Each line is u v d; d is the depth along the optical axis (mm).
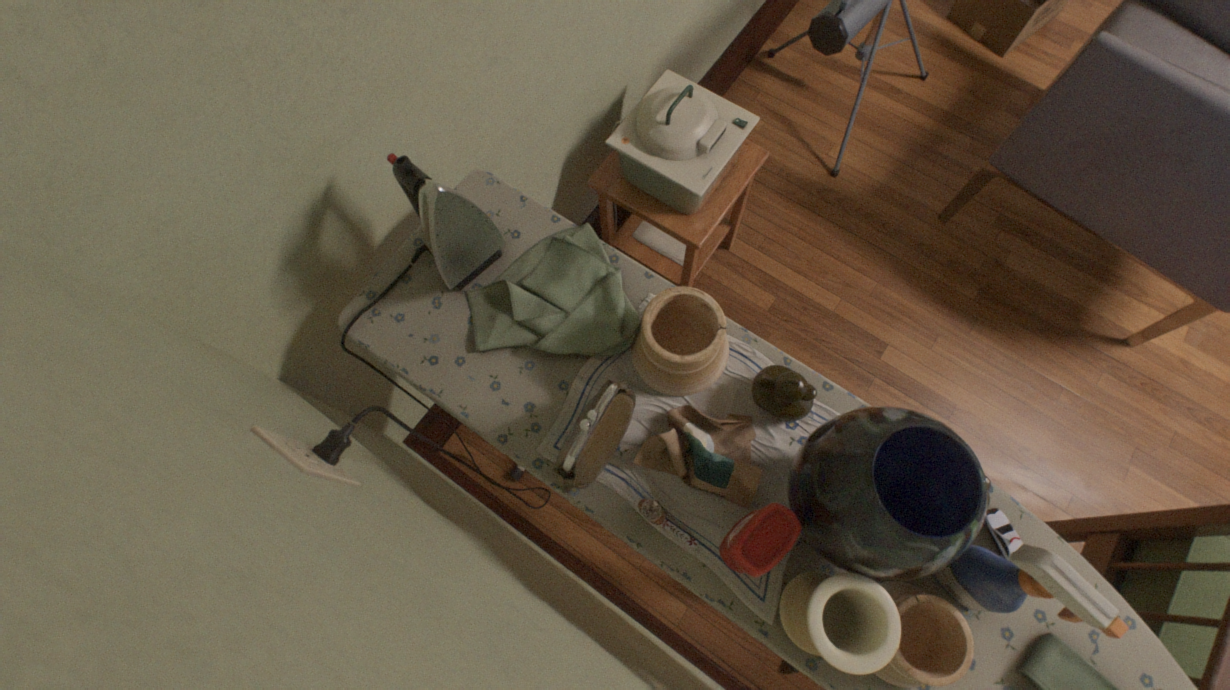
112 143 601
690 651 1384
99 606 189
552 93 1231
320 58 743
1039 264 1882
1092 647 751
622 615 1293
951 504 697
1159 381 1747
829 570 787
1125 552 1321
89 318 518
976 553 701
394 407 1397
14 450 239
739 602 775
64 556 200
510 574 786
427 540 625
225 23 628
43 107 538
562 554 1460
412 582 447
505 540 1099
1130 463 1668
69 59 535
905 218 1946
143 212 664
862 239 1923
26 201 566
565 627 704
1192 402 1724
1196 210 1364
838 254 1906
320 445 603
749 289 1869
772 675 1505
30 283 491
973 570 692
